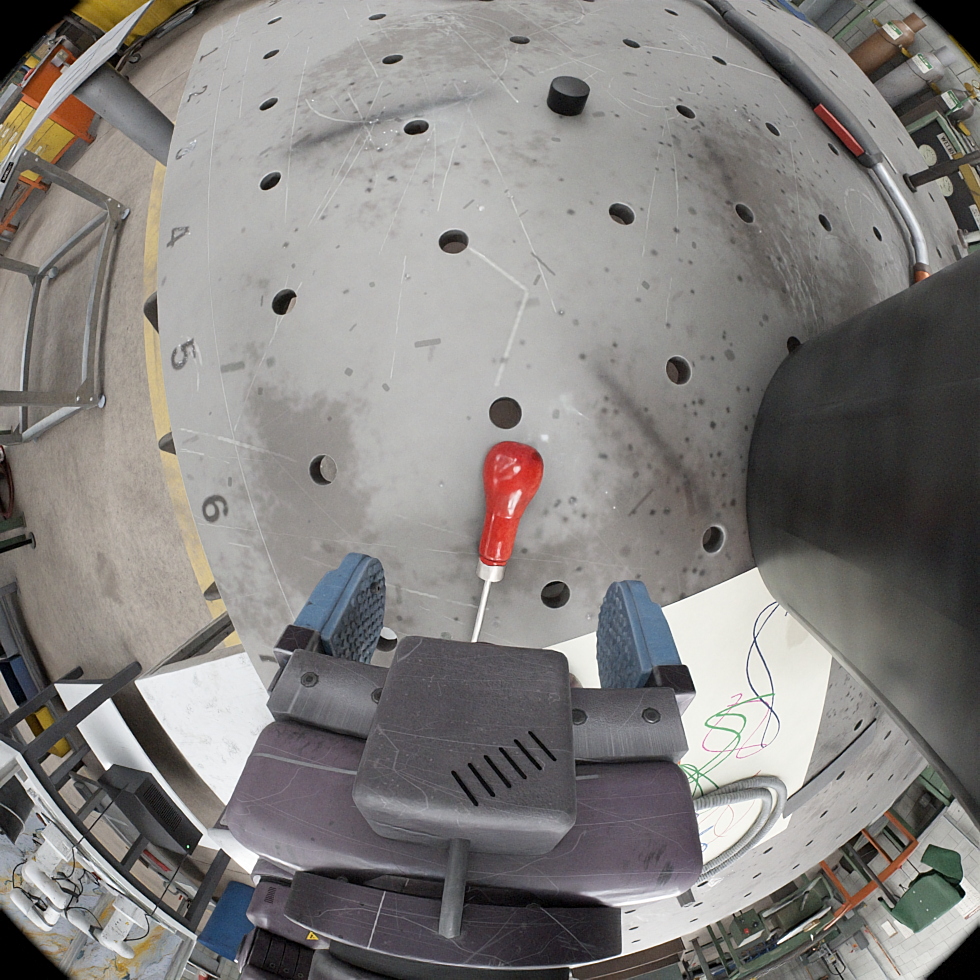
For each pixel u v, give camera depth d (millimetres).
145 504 1028
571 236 191
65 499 997
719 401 207
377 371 198
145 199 847
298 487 203
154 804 841
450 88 170
